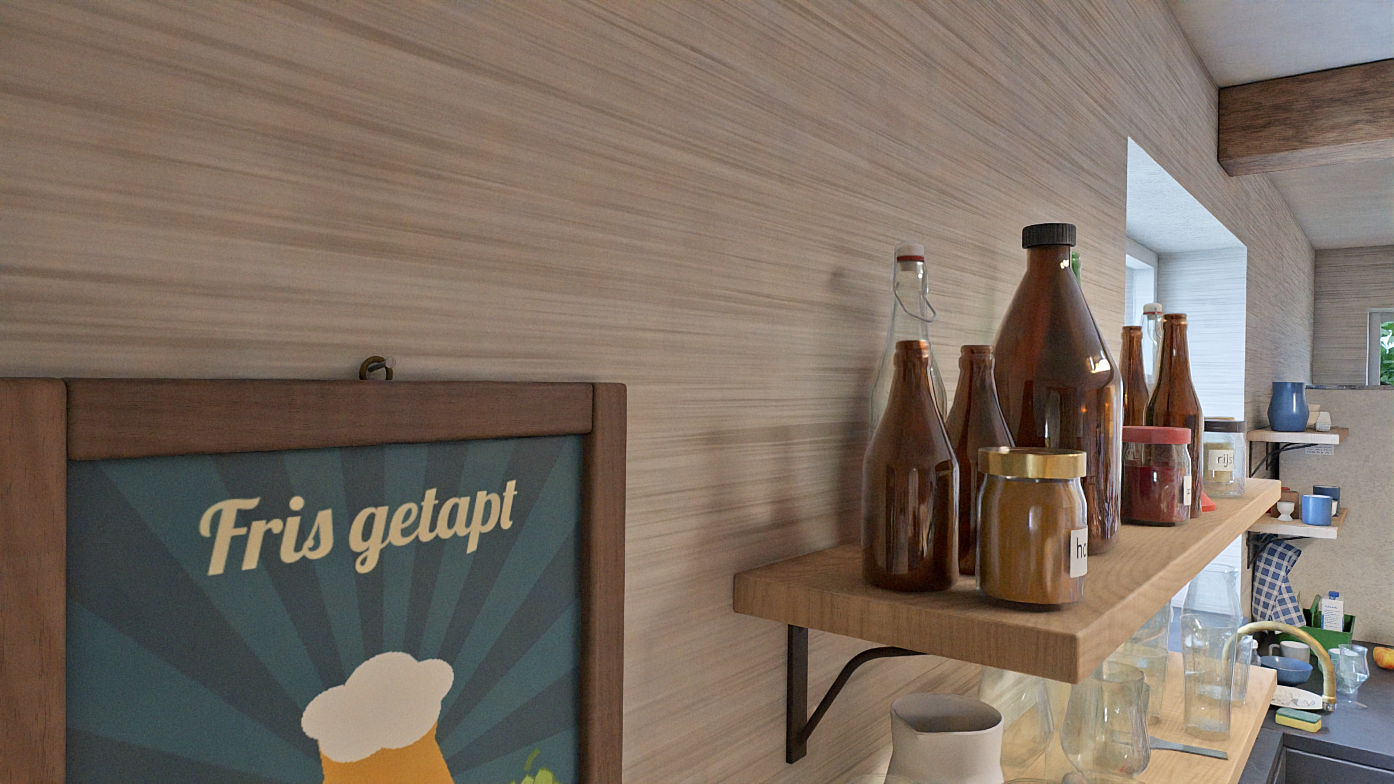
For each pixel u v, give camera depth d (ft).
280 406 1.219
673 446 2.000
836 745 2.611
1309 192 11.872
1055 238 2.541
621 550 1.761
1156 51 5.812
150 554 1.123
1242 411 9.395
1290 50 6.890
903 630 1.901
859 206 2.666
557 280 1.716
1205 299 9.607
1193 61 6.834
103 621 1.083
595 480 1.703
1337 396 10.969
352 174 1.378
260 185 1.267
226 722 1.200
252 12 1.254
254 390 1.191
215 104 1.217
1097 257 4.766
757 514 2.268
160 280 1.167
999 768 2.395
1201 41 6.731
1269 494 4.153
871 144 2.720
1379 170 10.636
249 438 1.187
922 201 3.016
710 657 2.121
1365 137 7.115
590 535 1.704
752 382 2.240
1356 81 7.150
